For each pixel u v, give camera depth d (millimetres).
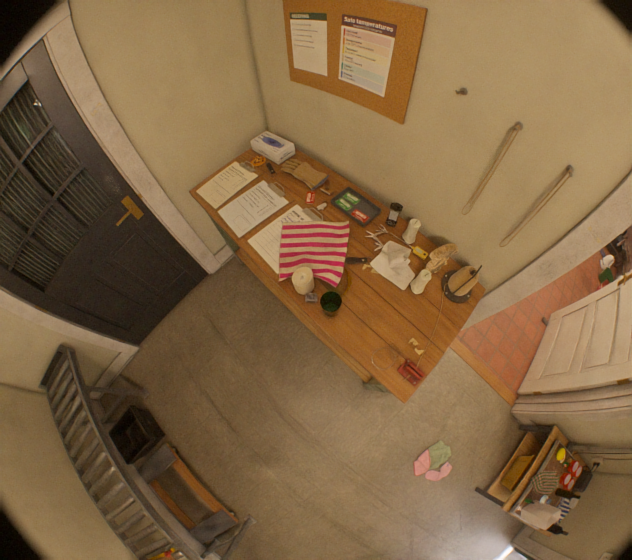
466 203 774
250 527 1180
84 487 590
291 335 1739
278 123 1216
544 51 203
